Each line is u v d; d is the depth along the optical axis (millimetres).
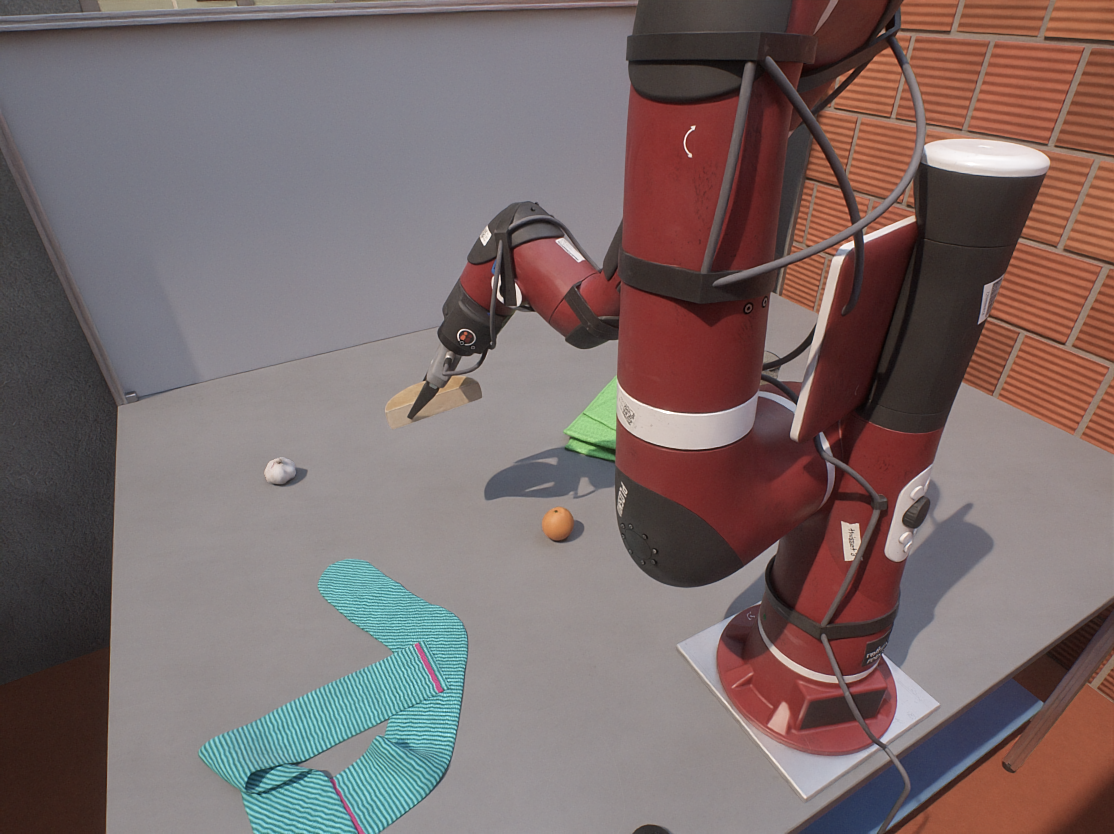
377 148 1361
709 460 466
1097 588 904
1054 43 1360
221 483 1131
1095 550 965
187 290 1321
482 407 1323
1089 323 1449
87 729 1620
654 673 806
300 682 803
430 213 1485
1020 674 1709
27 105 1062
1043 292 1512
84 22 1031
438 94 1365
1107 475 1111
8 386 1393
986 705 1399
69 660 1791
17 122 1066
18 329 1351
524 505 1072
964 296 468
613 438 1186
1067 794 1451
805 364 1450
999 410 1284
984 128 1524
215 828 662
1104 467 1129
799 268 2137
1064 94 1366
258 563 971
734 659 798
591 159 1613
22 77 1042
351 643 850
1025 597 894
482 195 1524
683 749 725
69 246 1187
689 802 677
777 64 340
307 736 741
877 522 590
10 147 1063
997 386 1676
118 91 1110
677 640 846
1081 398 1505
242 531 1030
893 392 526
